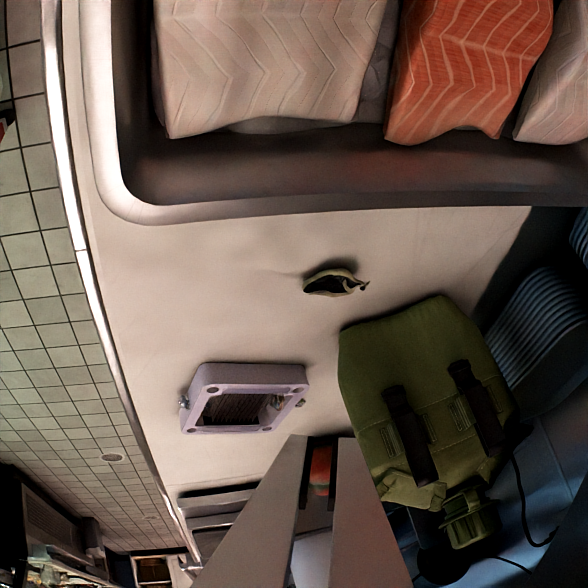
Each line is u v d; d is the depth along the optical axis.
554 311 0.374
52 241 1.321
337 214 0.303
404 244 0.343
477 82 0.188
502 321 0.442
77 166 0.224
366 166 0.211
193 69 0.152
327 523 0.663
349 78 0.178
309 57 0.158
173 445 0.517
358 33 0.153
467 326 0.371
